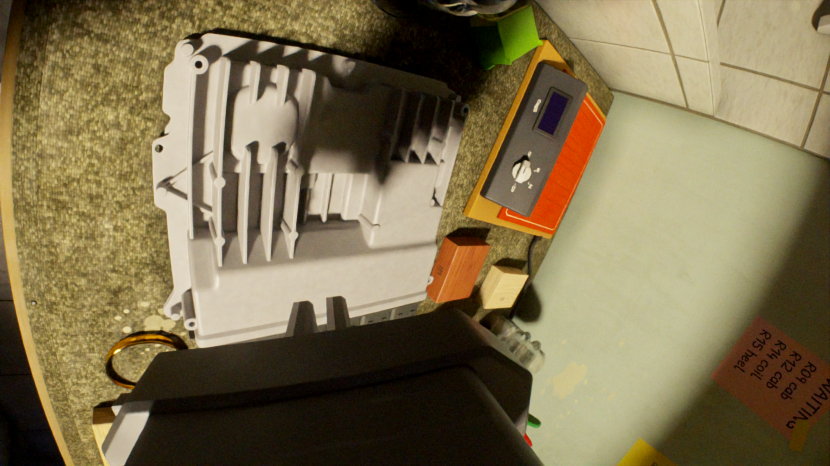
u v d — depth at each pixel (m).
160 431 0.055
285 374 0.073
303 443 0.056
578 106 0.306
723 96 0.336
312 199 0.233
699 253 0.363
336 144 0.211
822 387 0.233
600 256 0.466
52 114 0.120
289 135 0.184
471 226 0.372
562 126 0.310
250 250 0.197
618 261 0.445
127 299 0.183
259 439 0.056
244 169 0.172
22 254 0.131
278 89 0.167
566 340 0.492
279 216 0.216
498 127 0.327
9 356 0.641
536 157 0.319
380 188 0.232
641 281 0.418
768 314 0.293
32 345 0.150
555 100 0.303
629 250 0.434
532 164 0.321
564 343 0.494
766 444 0.267
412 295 0.293
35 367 0.155
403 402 0.067
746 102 0.315
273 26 0.172
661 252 0.401
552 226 0.467
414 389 0.071
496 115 0.318
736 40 0.318
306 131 0.180
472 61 0.271
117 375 0.195
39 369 0.157
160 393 0.063
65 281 0.153
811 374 0.245
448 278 0.351
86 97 0.128
